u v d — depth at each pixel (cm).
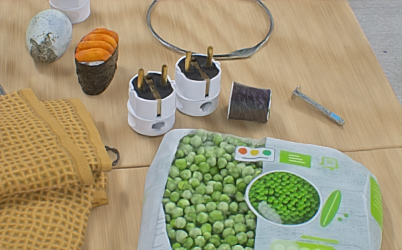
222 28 79.0
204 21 79.7
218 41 77.4
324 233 55.0
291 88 72.8
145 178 63.4
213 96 68.4
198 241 54.2
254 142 64.4
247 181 58.5
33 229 56.0
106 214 60.4
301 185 58.1
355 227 55.7
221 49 76.4
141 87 65.3
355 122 69.8
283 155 60.5
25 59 73.6
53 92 70.4
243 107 67.4
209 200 57.1
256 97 67.4
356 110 71.0
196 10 81.0
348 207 56.9
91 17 79.1
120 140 66.4
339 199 57.3
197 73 67.8
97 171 60.5
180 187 58.7
